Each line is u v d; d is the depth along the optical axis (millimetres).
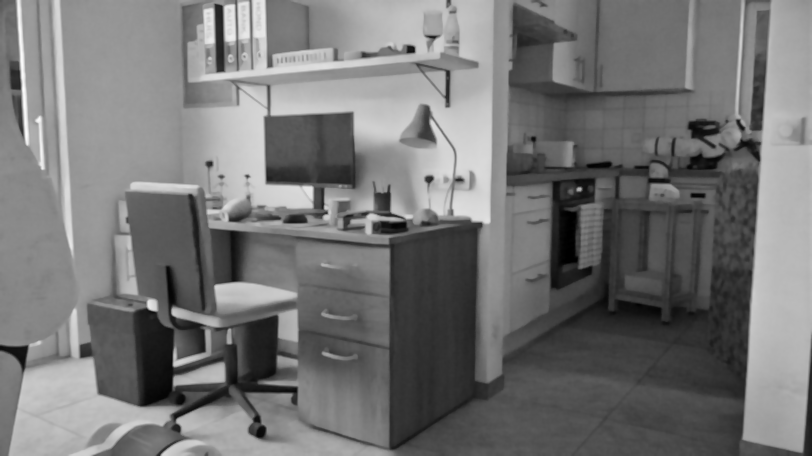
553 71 4004
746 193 2845
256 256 3084
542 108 4737
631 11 4494
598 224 3793
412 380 2225
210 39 2961
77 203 3116
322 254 2222
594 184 3893
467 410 2542
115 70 3234
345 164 2714
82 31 3082
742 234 2876
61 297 961
